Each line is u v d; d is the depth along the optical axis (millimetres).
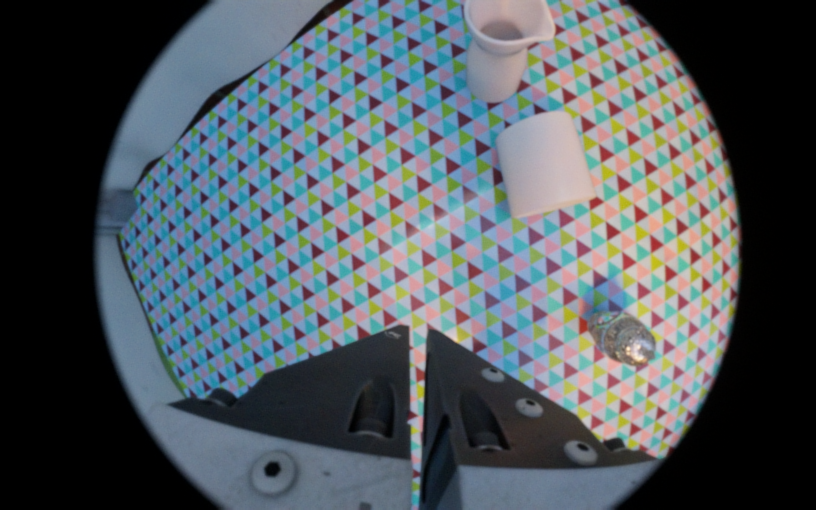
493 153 332
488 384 69
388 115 348
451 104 336
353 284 362
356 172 356
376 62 348
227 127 383
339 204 361
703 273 298
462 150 337
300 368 61
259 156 376
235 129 381
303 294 373
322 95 360
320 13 396
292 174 369
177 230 402
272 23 323
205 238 394
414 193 347
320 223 366
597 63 309
